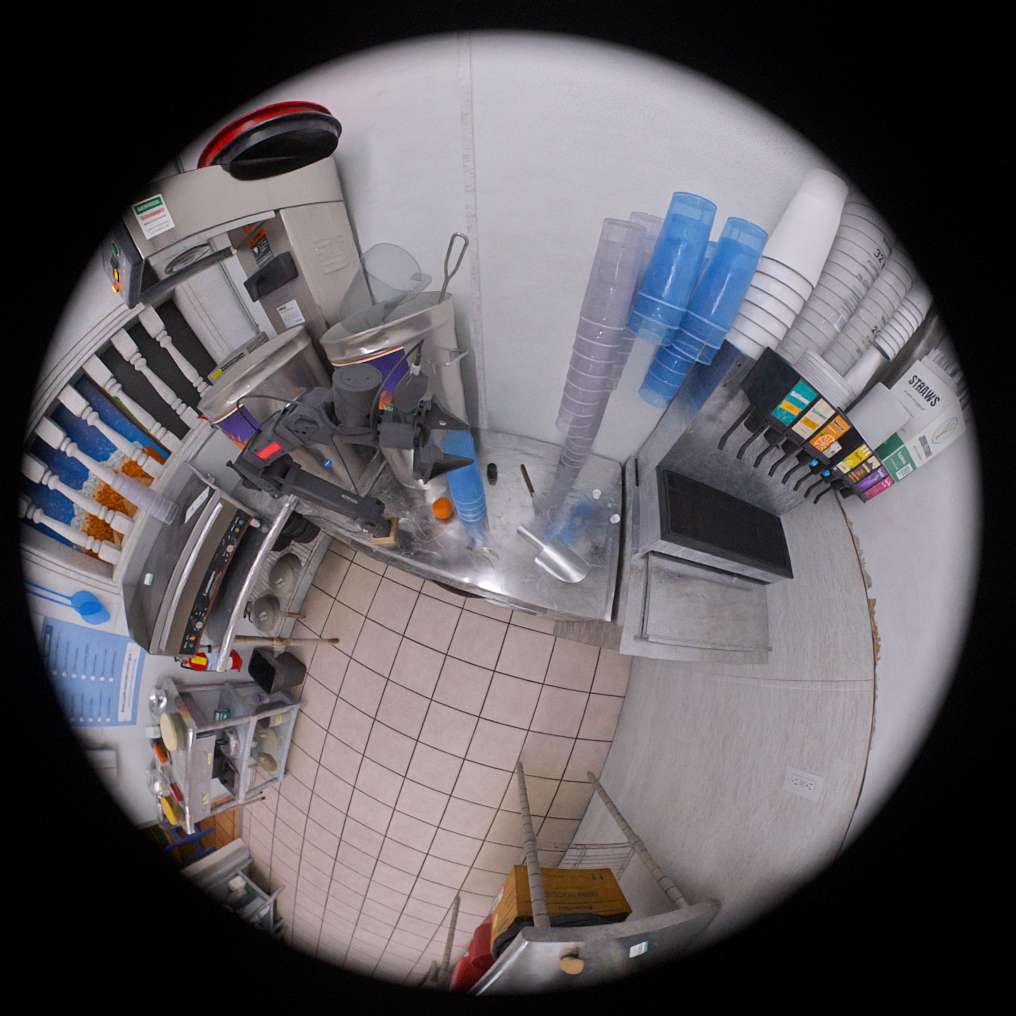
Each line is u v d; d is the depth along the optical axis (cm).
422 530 65.0
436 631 126.0
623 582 54.5
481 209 23.6
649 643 43.3
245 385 25.4
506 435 83.1
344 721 92.9
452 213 24.7
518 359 57.0
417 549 62.3
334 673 107.8
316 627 121.2
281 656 96.8
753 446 35.1
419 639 123.3
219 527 42.5
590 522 66.2
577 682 110.8
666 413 51.7
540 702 105.9
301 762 70.5
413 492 71.3
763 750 20.2
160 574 26.2
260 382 27.7
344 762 78.0
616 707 101.1
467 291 42.0
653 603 46.1
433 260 35.3
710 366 31.6
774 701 26.5
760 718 27.6
